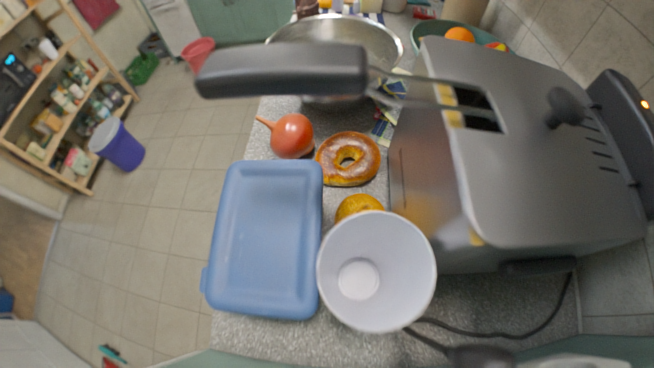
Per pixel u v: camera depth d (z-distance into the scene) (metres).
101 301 1.043
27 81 0.698
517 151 0.130
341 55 0.121
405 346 0.252
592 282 0.228
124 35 1.689
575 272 0.267
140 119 1.687
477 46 0.184
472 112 0.133
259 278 0.221
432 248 0.168
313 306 0.206
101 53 1.225
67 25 1.018
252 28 1.735
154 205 1.327
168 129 1.605
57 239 1.210
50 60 0.874
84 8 1.077
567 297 0.255
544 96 0.157
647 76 0.129
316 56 0.121
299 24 0.375
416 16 0.578
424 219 0.183
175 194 1.358
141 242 1.220
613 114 0.140
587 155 0.129
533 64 0.179
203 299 1.091
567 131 0.139
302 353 0.253
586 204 0.112
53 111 1.086
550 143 0.133
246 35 1.792
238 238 0.238
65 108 1.049
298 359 0.249
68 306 0.999
